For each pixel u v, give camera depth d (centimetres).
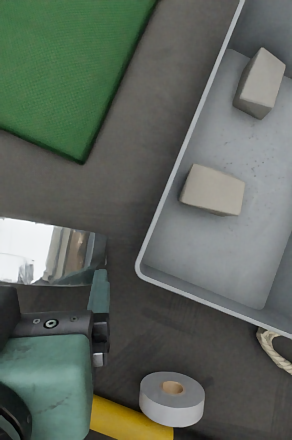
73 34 30.8
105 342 16.6
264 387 35.2
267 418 35.1
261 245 35.4
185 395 28.7
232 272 34.8
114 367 33.1
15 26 30.6
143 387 29.5
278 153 36.1
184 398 28.1
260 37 32.9
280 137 36.2
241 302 34.8
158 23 35.3
